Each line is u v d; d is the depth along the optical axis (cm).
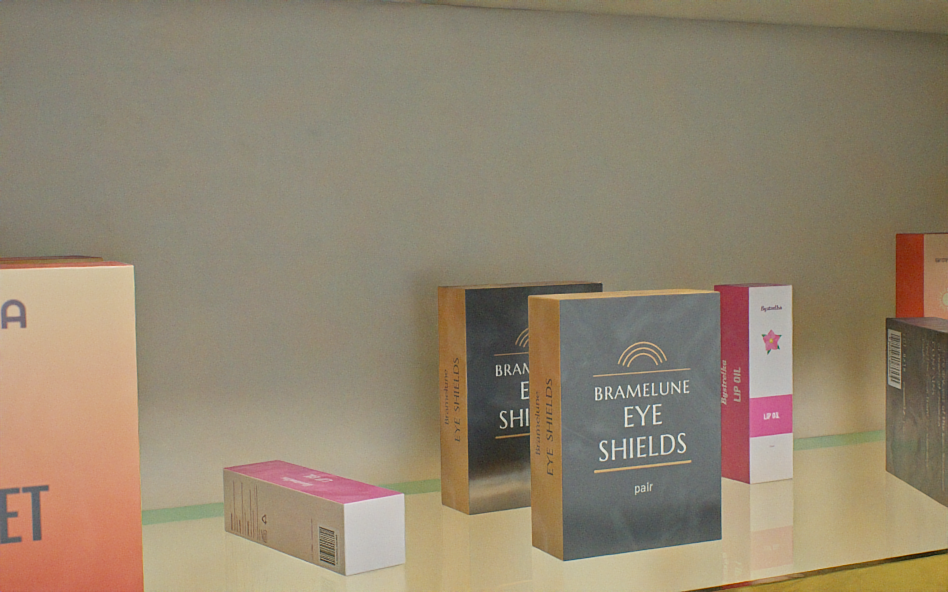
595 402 55.4
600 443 55.5
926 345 66.0
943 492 64.0
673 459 57.1
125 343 45.5
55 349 44.6
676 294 56.8
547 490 56.1
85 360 45.0
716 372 57.8
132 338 45.6
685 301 57.0
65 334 44.7
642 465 56.4
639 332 56.1
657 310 56.4
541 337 56.1
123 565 45.8
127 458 45.7
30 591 44.7
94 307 45.0
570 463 55.0
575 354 54.9
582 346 55.0
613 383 55.7
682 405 57.1
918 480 67.6
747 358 69.7
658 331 56.5
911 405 68.4
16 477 44.4
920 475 67.2
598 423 55.5
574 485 55.1
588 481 55.4
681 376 57.1
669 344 56.7
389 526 54.5
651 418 56.5
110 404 45.4
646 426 56.4
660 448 56.8
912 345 68.1
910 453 68.7
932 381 65.3
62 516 45.0
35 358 44.4
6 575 44.4
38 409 44.5
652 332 56.4
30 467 44.5
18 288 44.1
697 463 57.6
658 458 56.8
